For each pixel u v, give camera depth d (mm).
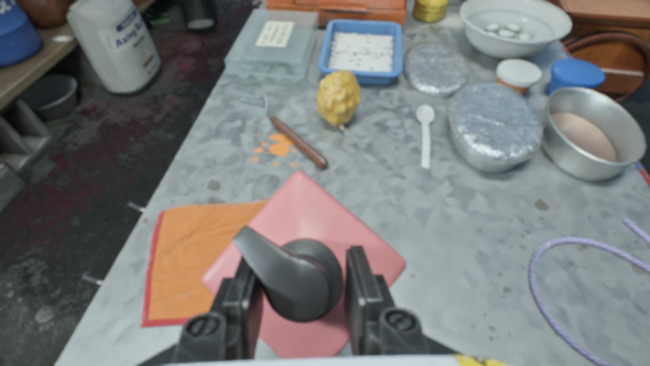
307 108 520
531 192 412
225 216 381
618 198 406
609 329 311
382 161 447
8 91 1396
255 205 393
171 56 2120
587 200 404
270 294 116
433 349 96
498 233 376
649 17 1275
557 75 498
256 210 386
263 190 417
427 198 408
